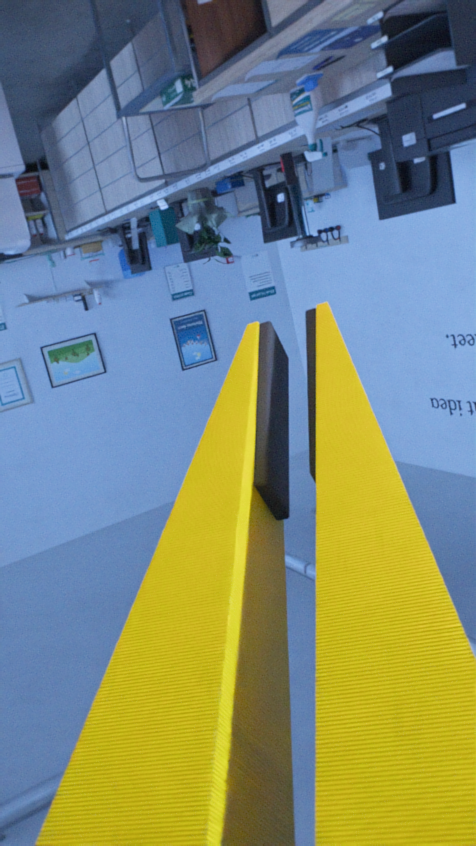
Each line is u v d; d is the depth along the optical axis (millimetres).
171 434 9537
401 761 62
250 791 74
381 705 66
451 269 7416
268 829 76
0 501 8621
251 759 76
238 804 71
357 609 74
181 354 9490
